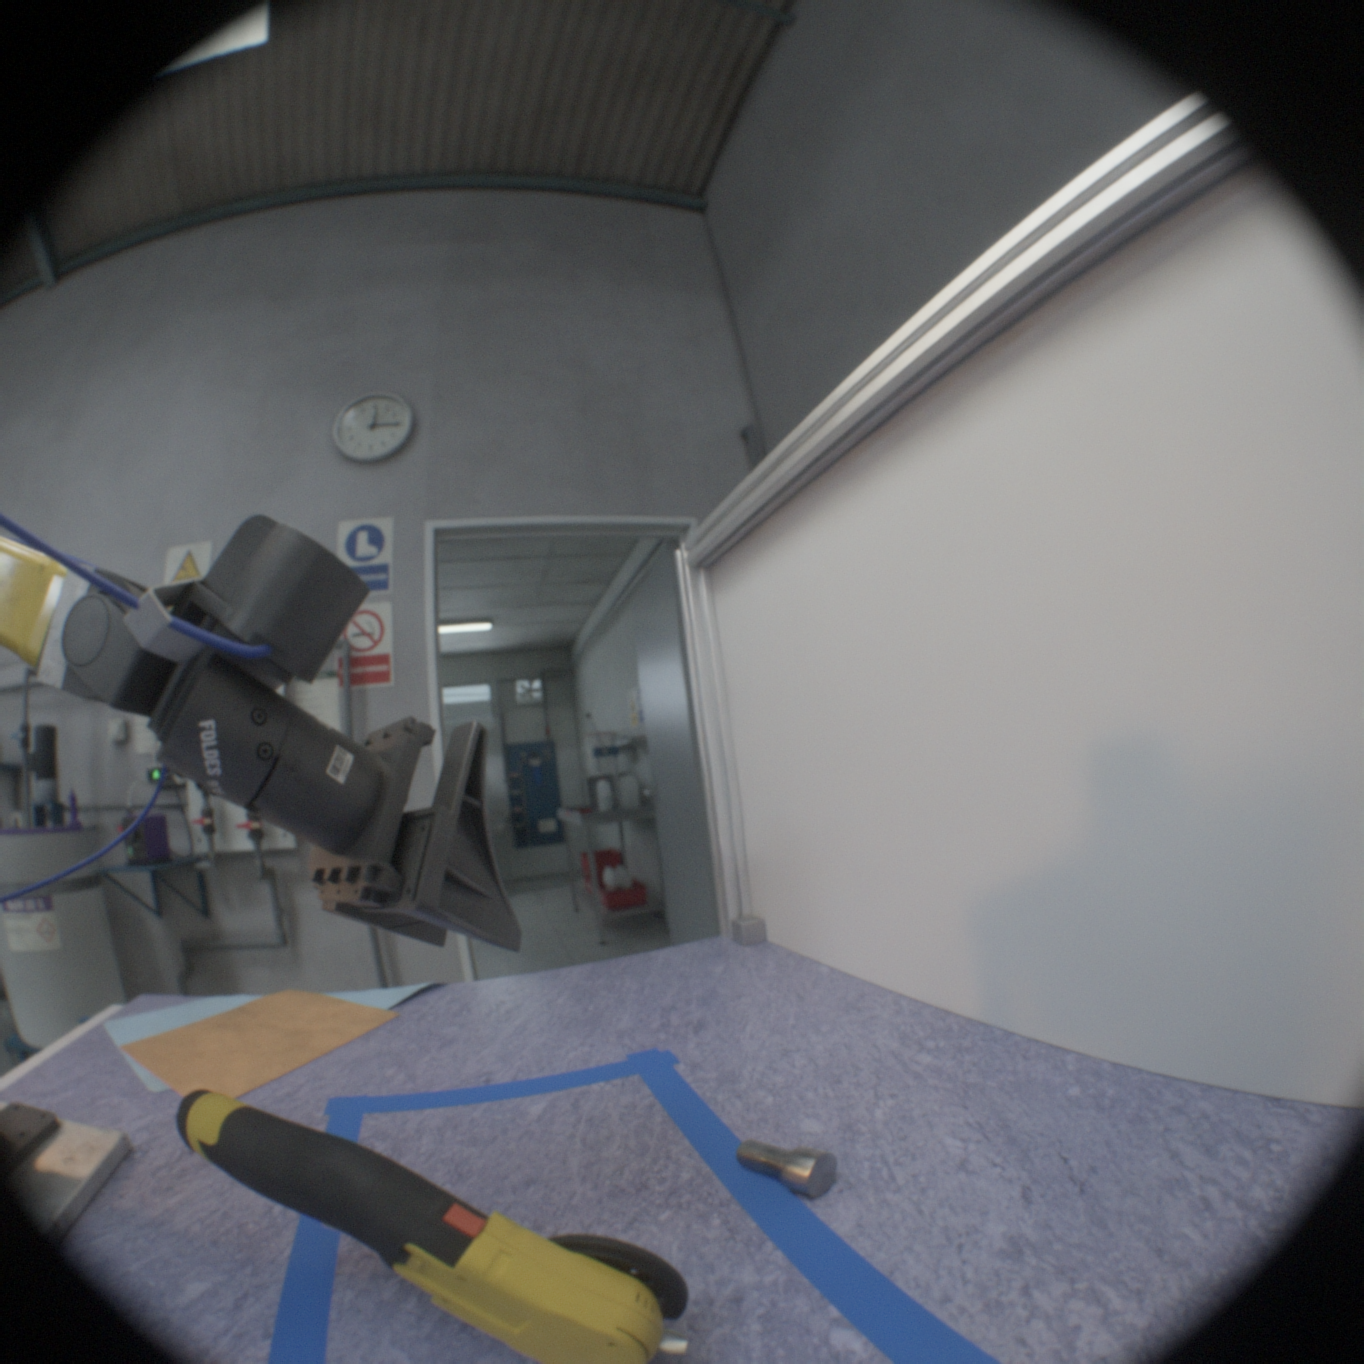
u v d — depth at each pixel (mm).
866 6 863
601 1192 288
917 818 521
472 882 267
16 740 1184
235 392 1612
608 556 4292
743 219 2080
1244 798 225
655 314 2221
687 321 2267
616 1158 328
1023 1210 193
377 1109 381
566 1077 457
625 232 2252
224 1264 151
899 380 432
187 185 1313
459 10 1022
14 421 1174
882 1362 122
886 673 551
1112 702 321
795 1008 560
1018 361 343
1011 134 758
